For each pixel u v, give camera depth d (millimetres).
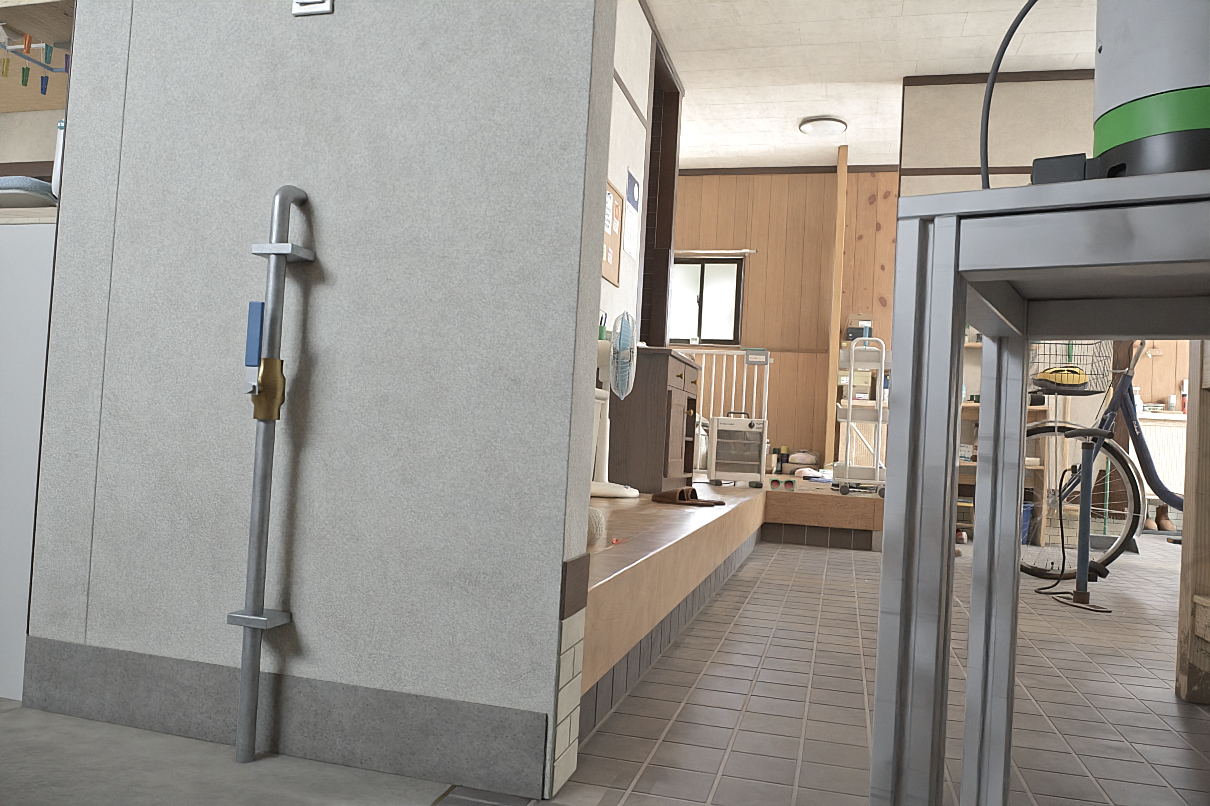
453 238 1313
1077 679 2085
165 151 1455
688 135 7146
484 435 1287
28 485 1526
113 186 1480
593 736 1513
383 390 1332
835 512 4544
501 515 1275
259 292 1396
